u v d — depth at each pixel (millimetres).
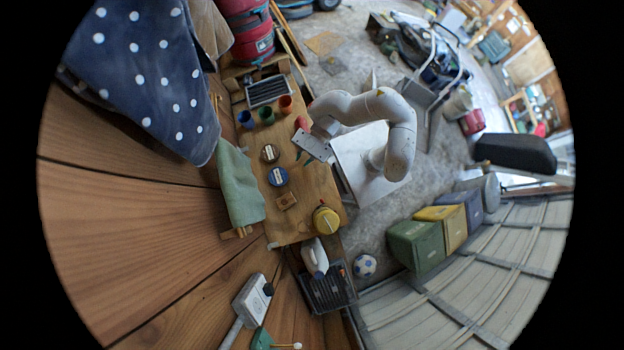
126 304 61
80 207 52
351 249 1406
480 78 1796
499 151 996
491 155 1141
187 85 209
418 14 2073
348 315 966
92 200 73
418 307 741
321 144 526
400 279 1229
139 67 105
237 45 582
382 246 1402
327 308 836
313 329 717
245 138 841
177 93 194
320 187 800
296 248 973
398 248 1164
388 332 650
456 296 588
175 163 289
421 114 1601
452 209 965
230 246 410
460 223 893
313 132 534
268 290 383
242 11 401
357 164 801
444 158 1525
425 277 1038
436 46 1179
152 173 209
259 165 818
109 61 56
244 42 573
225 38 399
